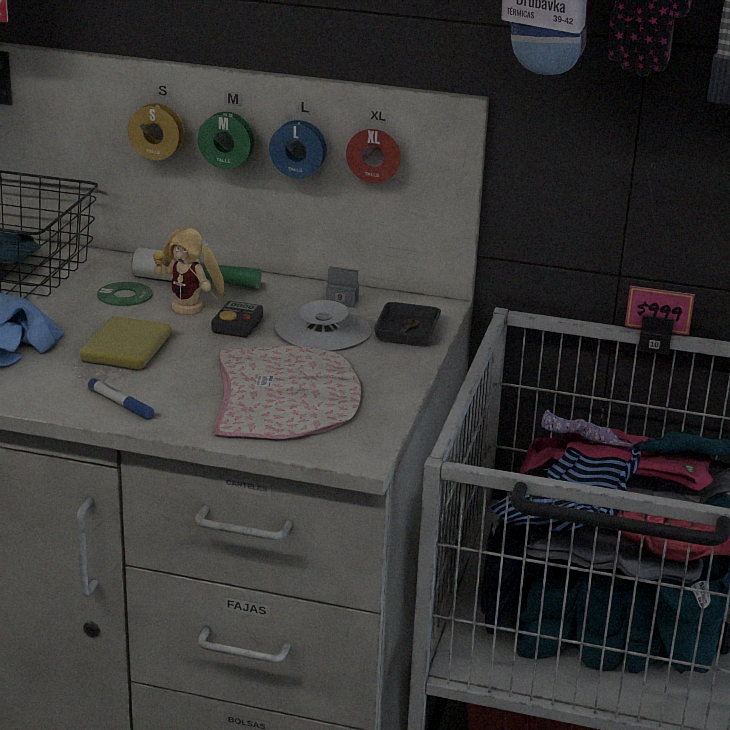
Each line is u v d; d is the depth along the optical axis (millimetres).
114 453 2024
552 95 2237
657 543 2027
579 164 2273
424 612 2047
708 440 2198
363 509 1957
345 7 2261
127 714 2233
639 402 2424
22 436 2052
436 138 2297
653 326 2315
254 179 2408
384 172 2316
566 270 2356
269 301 2377
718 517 1865
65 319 2290
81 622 2176
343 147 2343
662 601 2034
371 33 2268
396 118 2299
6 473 2089
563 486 1907
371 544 1979
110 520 2077
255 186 2413
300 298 2391
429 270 2398
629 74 2193
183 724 2212
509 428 2508
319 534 1994
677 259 2299
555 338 2412
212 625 2113
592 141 2252
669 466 2174
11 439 2060
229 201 2438
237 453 1948
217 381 2126
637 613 2074
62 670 2228
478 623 2047
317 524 1988
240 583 2066
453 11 2220
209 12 2321
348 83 2298
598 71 2203
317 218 2410
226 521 2025
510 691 2080
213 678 2157
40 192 2496
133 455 2017
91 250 2535
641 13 2006
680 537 1827
